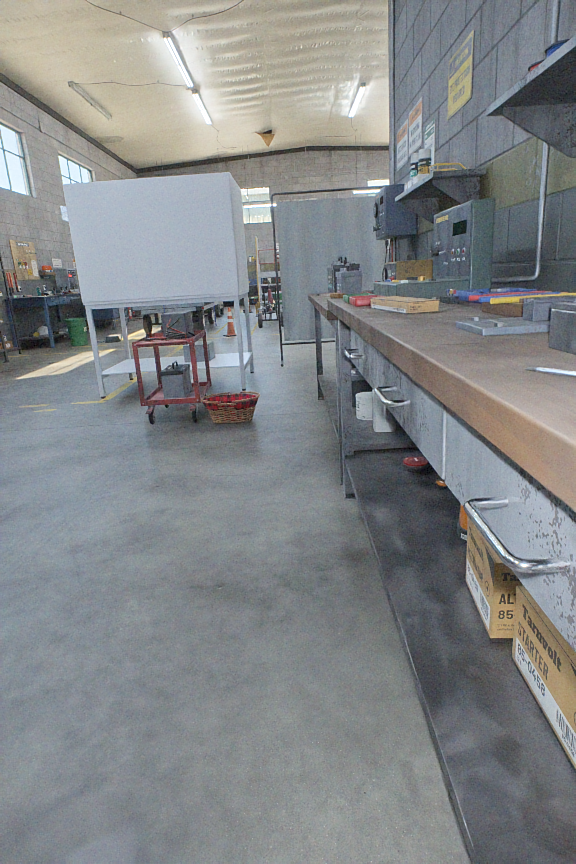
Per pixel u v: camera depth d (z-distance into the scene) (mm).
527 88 1327
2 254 9373
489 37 2093
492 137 2118
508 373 554
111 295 4717
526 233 1874
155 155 16855
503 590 1150
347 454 2450
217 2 8093
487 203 1656
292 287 6132
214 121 14100
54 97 11051
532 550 478
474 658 1143
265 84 11871
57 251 11669
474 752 924
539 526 461
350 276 3149
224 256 4600
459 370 586
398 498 1957
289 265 6050
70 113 12151
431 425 803
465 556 1542
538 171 1762
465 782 872
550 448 366
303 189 18655
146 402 3903
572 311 632
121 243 4587
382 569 1503
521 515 497
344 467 2421
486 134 2178
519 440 416
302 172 18498
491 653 1154
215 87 11584
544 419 389
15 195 9958
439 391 633
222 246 4577
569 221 1592
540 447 381
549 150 1638
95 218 4533
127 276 4667
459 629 1236
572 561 409
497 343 760
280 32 9423
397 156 3799
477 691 1055
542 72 1219
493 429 469
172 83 11088
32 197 10637
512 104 1455
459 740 949
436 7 2730
